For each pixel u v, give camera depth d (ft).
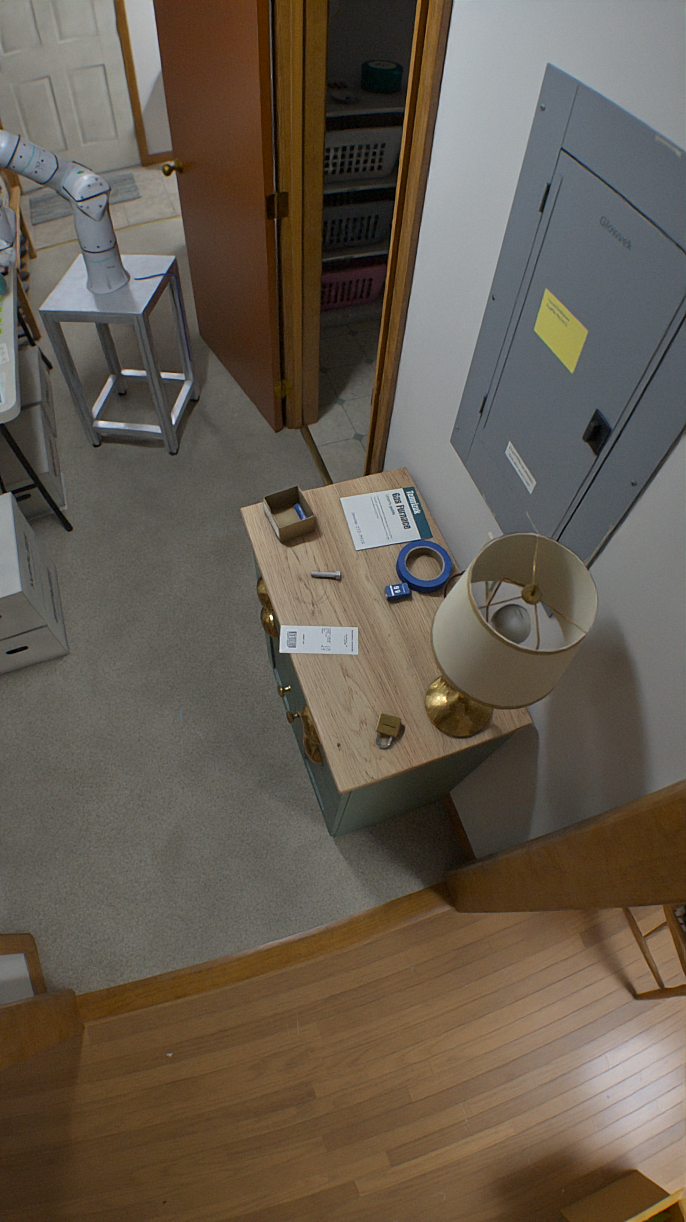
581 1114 5.007
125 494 8.079
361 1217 4.564
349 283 9.676
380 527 4.379
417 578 4.124
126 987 5.486
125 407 8.795
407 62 7.042
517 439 3.080
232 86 4.699
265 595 4.434
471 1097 5.125
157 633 7.207
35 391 7.915
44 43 9.288
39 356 8.344
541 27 1.753
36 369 8.119
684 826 2.087
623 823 2.519
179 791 6.415
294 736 6.728
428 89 2.518
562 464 2.768
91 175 5.191
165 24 5.020
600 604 2.836
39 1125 4.801
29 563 6.296
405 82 7.321
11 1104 4.867
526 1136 4.924
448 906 5.965
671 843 2.190
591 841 2.849
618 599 2.683
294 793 6.456
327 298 9.534
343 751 3.686
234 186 5.772
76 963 5.567
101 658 7.044
